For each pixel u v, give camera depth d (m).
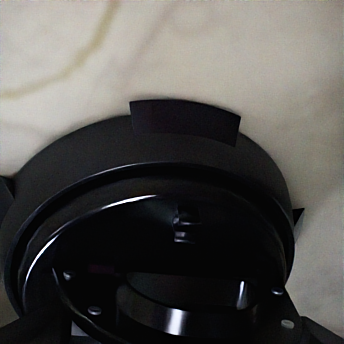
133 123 0.228
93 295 0.218
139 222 0.223
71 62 0.222
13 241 0.233
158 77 0.228
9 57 0.218
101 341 0.203
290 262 0.253
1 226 0.241
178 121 0.229
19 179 0.237
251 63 0.229
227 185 0.228
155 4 0.214
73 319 0.210
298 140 0.248
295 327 0.223
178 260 0.234
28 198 0.230
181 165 0.224
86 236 0.224
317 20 0.223
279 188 0.242
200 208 0.223
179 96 0.233
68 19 0.213
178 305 0.246
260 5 0.218
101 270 0.231
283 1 0.218
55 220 0.224
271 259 0.239
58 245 0.225
